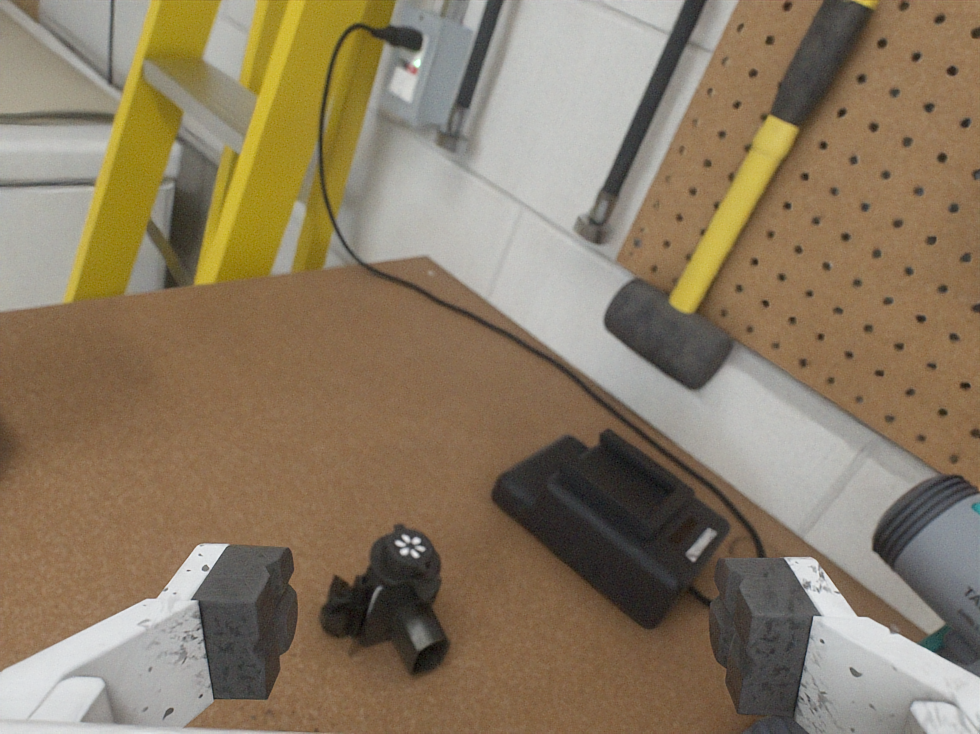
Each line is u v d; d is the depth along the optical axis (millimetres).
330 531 456
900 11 481
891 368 531
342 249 962
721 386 650
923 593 336
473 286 822
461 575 462
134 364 524
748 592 102
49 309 542
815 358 566
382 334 673
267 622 105
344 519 468
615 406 707
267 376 564
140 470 445
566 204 717
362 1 682
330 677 374
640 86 639
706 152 588
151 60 792
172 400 506
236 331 600
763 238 573
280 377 569
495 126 753
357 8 683
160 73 775
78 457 437
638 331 594
